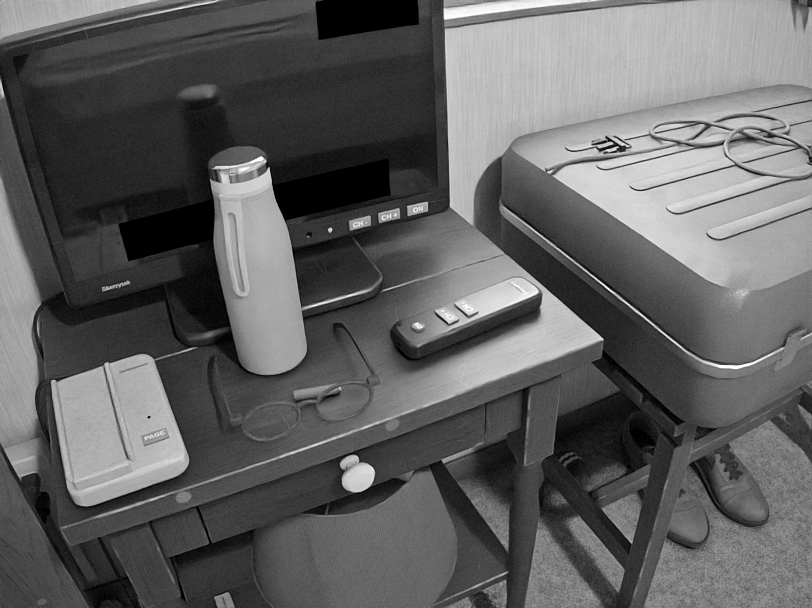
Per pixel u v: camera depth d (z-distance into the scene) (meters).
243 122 0.730
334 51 0.730
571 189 0.866
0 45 0.597
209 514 0.686
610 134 0.979
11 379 0.910
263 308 0.679
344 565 0.877
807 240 0.728
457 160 1.048
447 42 0.947
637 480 1.178
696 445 1.230
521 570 0.982
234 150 0.641
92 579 1.127
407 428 0.686
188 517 0.679
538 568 1.226
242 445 0.650
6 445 0.953
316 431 0.661
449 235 0.940
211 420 0.678
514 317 0.776
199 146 0.724
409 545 0.907
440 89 0.800
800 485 1.316
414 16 0.743
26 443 0.961
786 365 0.753
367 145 0.800
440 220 0.974
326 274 0.849
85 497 0.578
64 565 0.779
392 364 0.734
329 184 0.805
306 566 0.887
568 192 0.870
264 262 0.655
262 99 0.726
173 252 0.771
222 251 0.653
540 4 0.981
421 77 0.783
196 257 0.786
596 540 1.265
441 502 0.996
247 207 0.631
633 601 1.059
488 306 0.769
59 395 0.671
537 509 0.917
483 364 0.726
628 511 1.313
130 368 0.708
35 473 0.946
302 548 0.878
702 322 0.703
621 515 1.307
